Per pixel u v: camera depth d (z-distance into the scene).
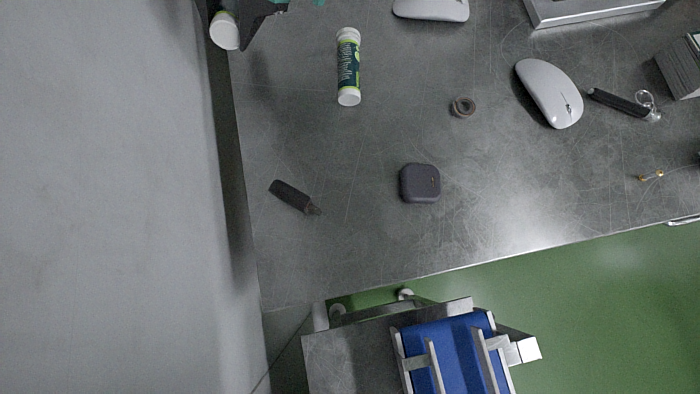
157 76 0.295
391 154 0.368
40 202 0.150
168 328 0.232
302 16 0.412
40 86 0.163
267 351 0.472
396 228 0.346
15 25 0.155
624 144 0.379
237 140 0.546
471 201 0.356
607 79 0.400
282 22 0.409
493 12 0.421
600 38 0.415
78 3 0.205
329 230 0.344
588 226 0.353
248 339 0.400
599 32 0.418
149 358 0.205
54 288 0.148
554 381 1.116
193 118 0.364
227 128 0.498
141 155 0.242
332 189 0.355
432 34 0.410
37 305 0.138
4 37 0.148
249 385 0.372
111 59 0.229
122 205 0.208
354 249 0.340
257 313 0.460
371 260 0.337
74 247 0.164
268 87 0.385
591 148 0.376
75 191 0.172
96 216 0.183
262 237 0.340
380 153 0.368
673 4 0.432
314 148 0.367
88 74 0.201
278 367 0.516
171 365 0.227
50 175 0.158
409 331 0.324
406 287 1.182
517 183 0.363
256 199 0.350
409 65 0.398
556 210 0.356
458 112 0.376
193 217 0.312
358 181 0.358
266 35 0.403
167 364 0.223
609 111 0.389
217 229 0.369
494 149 0.373
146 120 0.260
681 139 0.382
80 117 0.187
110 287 0.183
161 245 0.245
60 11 0.188
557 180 0.365
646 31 0.420
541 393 1.105
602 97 0.382
